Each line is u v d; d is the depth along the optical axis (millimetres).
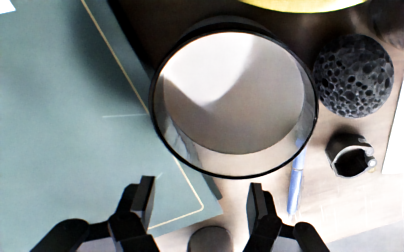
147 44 220
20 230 226
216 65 179
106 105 207
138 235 152
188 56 173
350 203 347
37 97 193
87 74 196
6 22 173
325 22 251
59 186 221
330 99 232
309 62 262
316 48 259
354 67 222
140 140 224
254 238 165
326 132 297
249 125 202
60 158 213
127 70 202
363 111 237
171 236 294
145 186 185
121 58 198
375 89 228
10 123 195
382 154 331
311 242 182
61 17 180
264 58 186
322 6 199
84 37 188
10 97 189
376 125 312
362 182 339
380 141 322
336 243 1446
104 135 215
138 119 218
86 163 220
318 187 323
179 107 183
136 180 236
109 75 200
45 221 228
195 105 186
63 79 194
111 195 235
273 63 189
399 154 335
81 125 208
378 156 330
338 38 233
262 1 187
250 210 211
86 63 194
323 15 249
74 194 226
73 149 213
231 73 184
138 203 172
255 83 191
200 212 266
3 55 179
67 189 223
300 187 316
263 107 199
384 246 1564
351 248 1493
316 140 298
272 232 180
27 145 203
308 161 305
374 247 1543
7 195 213
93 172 224
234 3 225
